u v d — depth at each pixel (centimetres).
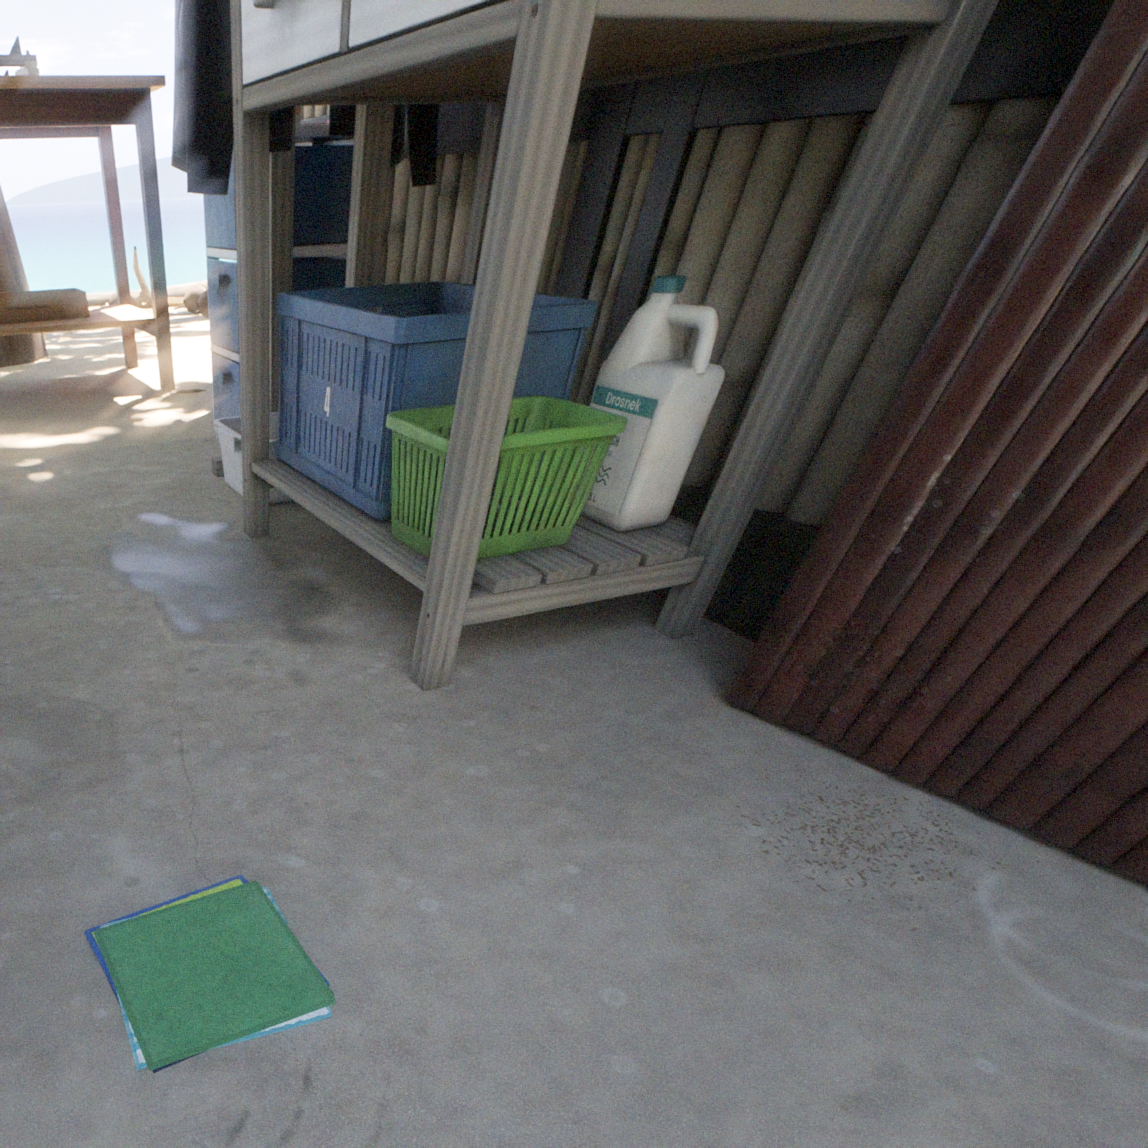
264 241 122.3
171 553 152.9
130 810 89.0
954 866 77.2
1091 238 60.0
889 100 74.8
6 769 96.3
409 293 132.7
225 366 198.4
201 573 144.2
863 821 83.1
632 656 113.6
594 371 130.6
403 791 90.0
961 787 83.0
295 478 136.8
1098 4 67.4
